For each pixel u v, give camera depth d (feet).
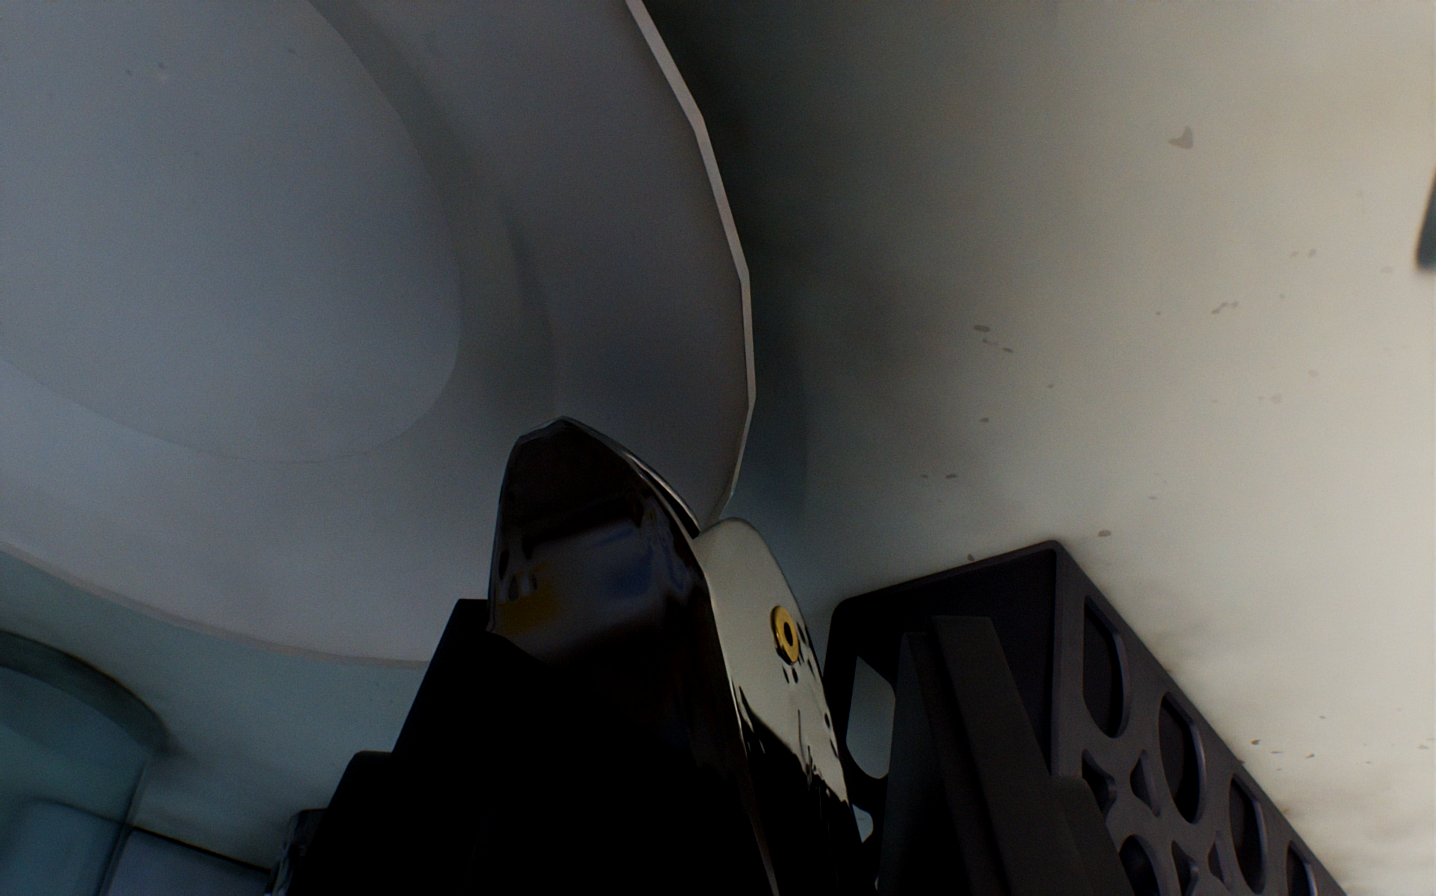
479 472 0.505
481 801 0.246
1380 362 0.401
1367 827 0.669
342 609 0.610
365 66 0.372
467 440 0.501
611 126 0.331
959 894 0.236
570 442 0.291
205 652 0.831
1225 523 0.486
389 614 0.601
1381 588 0.497
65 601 0.820
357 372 0.505
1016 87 0.352
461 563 0.548
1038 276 0.407
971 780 0.257
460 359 0.478
